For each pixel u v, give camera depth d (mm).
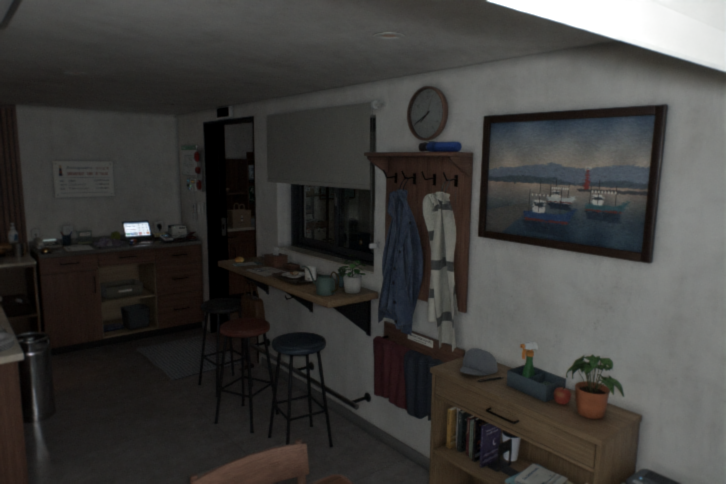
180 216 5812
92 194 5233
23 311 4509
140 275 5569
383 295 2923
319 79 3080
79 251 4733
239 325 3522
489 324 2623
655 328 2007
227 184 6877
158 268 5189
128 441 3340
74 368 4486
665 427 2010
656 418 2034
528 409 2113
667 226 1943
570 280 2263
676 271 1932
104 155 5270
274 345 3174
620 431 1966
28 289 4893
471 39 2030
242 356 3725
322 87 3417
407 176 2957
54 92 3840
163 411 3741
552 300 2339
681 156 1886
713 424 1881
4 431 2368
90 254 4798
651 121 1946
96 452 3212
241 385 4186
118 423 3565
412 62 2517
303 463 1819
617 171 2059
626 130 2019
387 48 2210
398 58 2422
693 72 1834
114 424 3551
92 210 5266
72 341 4797
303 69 2745
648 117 1953
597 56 2089
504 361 2572
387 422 3318
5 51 2362
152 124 5512
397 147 3029
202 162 5191
